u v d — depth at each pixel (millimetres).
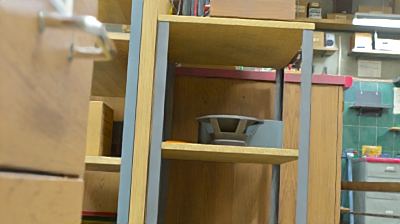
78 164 568
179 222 2364
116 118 3012
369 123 7287
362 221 6593
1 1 326
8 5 338
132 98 1753
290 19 1798
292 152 1745
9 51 344
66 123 506
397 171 6559
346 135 7269
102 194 2969
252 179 2385
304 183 1732
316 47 7093
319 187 2383
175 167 2389
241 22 1782
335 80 2422
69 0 482
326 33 7139
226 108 2417
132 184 1726
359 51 7091
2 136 341
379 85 7341
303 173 1735
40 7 405
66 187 520
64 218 519
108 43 452
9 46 344
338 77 2424
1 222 347
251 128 2037
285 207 2374
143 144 1739
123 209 1717
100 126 1799
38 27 402
